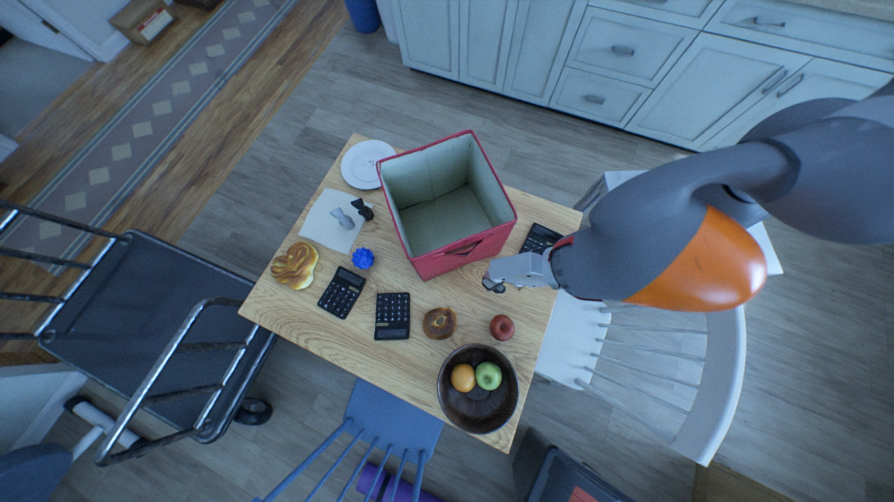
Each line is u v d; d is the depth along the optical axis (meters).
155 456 1.411
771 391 1.380
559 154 1.876
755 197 0.306
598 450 1.334
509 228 0.666
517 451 1.348
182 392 1.003
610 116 1.760
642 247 0.296
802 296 1.516
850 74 1.147
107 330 1.336
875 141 0.236
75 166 2.026
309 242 0.940
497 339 0.765
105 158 2.037
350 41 2.321
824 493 1.245
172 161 2.004
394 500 1.219
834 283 1.530
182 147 2.041
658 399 0.758
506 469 1.327
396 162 0.723
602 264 0.340
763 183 0.275
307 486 1.341
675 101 1.523
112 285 1.409
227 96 2.184
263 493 1.340
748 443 1.316
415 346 0.818
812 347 1.434
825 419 1.333
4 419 1.311
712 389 0.659
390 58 2.236
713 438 0.592
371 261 0.860
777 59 1.197
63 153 2.074
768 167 0.261
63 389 1.467
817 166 0.248
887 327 1.448
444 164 0.806
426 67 1.998
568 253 0.385
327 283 0.892
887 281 1.521
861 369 1.393
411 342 0.822
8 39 2.525
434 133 1.979
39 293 1.724
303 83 2.192
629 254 0.306
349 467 1.358
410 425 1.014
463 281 0.874
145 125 2.122
